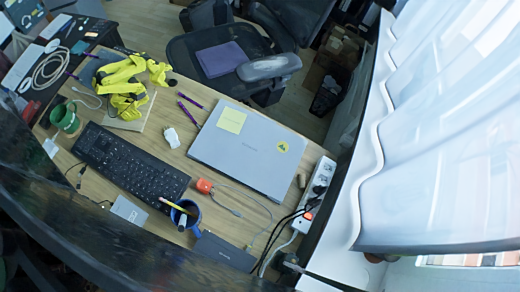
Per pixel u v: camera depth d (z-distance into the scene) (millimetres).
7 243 277
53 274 321
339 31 1162
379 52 711
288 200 663
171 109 746
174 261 266
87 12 1363
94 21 902
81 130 737
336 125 1197
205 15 1438
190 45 1046
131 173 670
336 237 540
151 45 1750
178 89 766
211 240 612
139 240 298
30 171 322
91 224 242
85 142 701
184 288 174
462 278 224
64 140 729
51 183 376
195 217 631
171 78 780
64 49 860
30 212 150
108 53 826
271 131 699
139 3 1943
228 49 1031
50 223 157
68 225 184
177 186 658
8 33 846
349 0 1126
